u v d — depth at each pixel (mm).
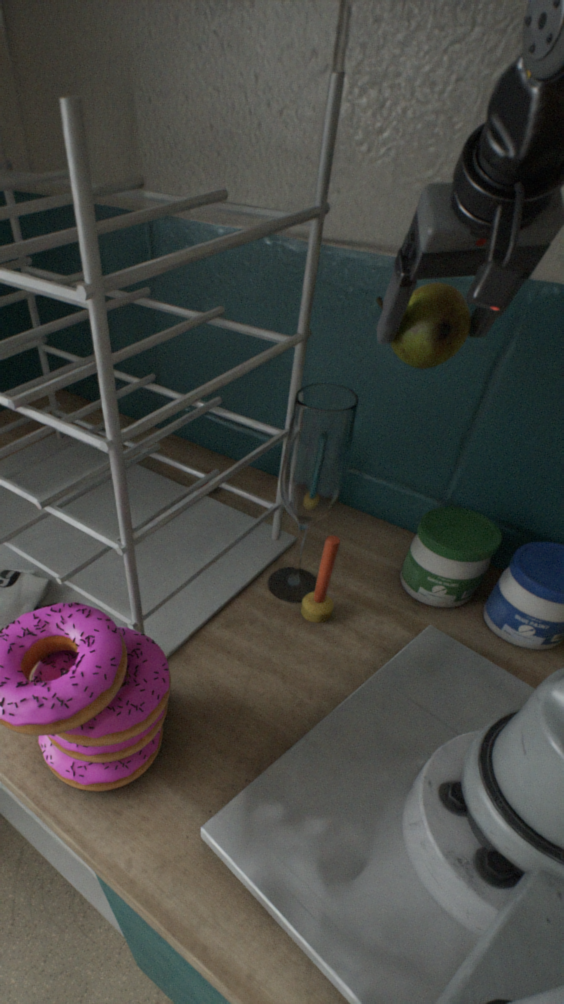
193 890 391
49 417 391
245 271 612
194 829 421
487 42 391
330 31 443
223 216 591
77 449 800
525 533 583
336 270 549
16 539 659
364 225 510
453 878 337
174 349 744
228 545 561
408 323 396
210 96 529
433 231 310
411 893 371
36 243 352
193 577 532
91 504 706
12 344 477
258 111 510
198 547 643
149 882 395
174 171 596
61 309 840
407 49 420
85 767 420
